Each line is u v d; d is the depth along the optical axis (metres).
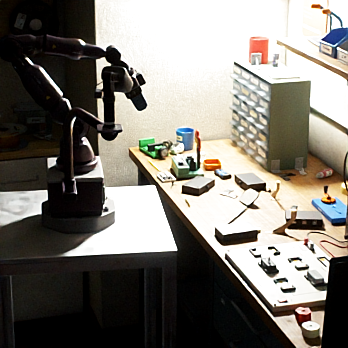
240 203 3.068
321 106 3.419
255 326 2.535
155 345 3.394
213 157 3.516
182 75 3.615
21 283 3.955
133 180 3.697
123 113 3.594
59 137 3.944
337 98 3.325
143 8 3.483
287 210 2.940
